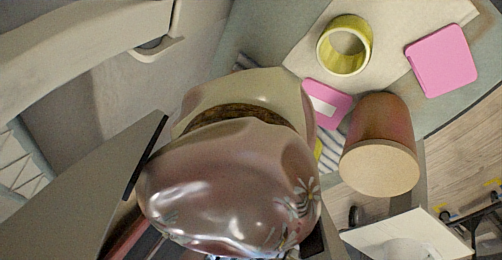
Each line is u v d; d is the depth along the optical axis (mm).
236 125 68
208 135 66
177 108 933
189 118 101
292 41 338
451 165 1208
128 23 200
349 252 1928
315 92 364
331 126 391
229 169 63
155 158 65
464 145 1087
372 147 230
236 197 66
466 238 1176
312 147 115
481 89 234
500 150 952
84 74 359
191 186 64
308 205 73
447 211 1411
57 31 142
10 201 300
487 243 1070
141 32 226
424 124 312
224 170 62
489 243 1061
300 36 327
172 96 804
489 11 177
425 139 1213
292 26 323
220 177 63
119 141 60
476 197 1215
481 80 227
